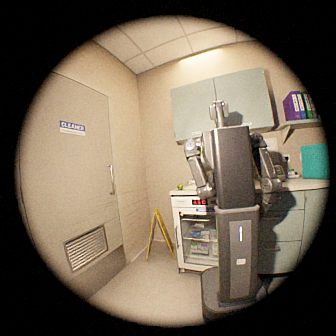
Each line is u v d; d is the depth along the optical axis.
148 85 2.024
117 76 1.678
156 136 2.025
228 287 0.697
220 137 0.689
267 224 1.032
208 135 0.806
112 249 1.385
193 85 1.440
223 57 1.595
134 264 1.564
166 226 2.056
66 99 1.050
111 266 1.334
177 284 1.209
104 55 1.459
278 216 0.998
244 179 0.682
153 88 1.995
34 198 0.799
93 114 1.316
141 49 1.573
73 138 1.112
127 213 1.681
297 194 0.938
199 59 1.711
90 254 1.157
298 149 1.372
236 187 0.689
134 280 1.296
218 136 0.690
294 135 1.378
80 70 1.172
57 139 0.983
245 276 0.681
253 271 0.677
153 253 1.775
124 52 1.579
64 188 1.012
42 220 0.828
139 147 2.040
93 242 1.194
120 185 1.616
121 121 1.718
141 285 1.224
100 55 1.400
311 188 0.876
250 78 1.222
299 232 0.935
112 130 1.549
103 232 1.320
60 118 1.006
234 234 0.682
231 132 0.682
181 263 1.310
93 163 1.289
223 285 0.704
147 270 1.445
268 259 1.033
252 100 1.236
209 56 1.659
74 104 1.123
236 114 1.303
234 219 0.681
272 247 1.020
